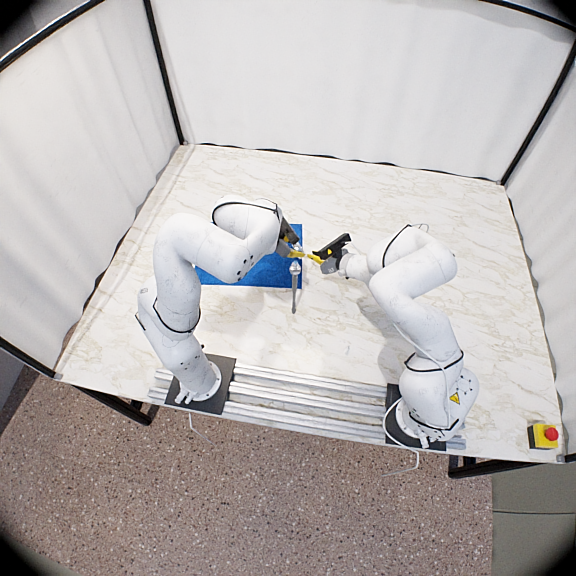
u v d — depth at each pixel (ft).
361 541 4.775
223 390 3.289
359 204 4.923
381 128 4.954
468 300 4.039
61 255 3.412
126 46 3.779
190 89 4.906
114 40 3.561
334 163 5.443
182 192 5.018
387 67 4.212
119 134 4.057
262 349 3.657
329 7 3.717
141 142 4.591
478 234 4.643
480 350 3.678
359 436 3.170
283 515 4.975
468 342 3.731
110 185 4.021
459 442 3.066
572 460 2.860
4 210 2.628
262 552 4.682
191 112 5.215
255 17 3.946
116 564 4.475
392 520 4.933
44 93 2.767
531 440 3.079
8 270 2.775
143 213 4.770
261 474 5.303
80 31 2.993
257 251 2.067
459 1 3.368
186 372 2.669
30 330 3.116
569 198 3.642
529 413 3.281
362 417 3.279
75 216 3.506
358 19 3.773
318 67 4.357
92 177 3.695
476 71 4.028
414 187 5.157
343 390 3.329
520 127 4.498
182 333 2.286
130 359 3.566
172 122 5.359
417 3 3.505
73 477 5.140
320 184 5.153
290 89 4.705
